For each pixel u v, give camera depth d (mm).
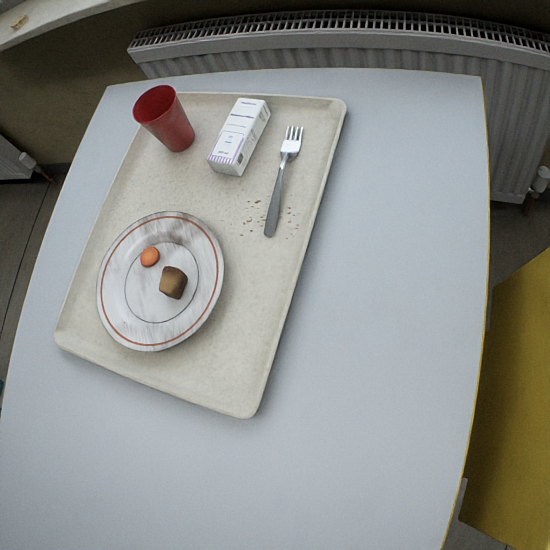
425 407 472
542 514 336
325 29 735
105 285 613
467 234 526
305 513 463
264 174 628
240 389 532
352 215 574
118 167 713
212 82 725
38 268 690
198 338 569
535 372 466
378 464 463
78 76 1132
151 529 496
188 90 734
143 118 633
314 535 450
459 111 586
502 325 599
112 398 573
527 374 486
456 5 683
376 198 574
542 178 1009
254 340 549
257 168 635
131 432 550
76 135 1482
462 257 518
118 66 1075
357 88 643
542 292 490
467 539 967
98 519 516
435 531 416
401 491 445
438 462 446
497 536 412
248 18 800
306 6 793
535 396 450
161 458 527
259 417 516
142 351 583
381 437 473
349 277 547
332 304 541
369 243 555
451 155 567
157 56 878
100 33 944
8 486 567
